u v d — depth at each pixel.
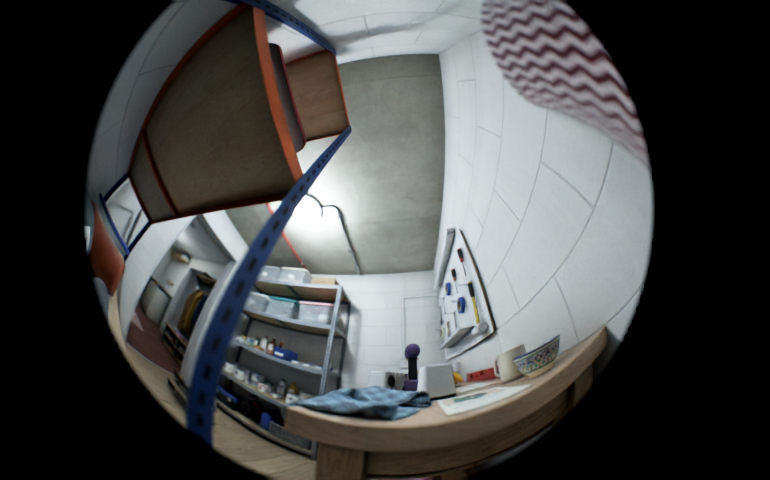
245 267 0.173
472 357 0.698
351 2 0.229
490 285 0.663
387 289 2.052
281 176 0.351
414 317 1.689
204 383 0.051
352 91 1.057
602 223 0.118
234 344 1.415
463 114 0.794
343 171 1.435
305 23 0.293
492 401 0.101
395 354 1.382
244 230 1.995
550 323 0.231
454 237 1.254
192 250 2.741
